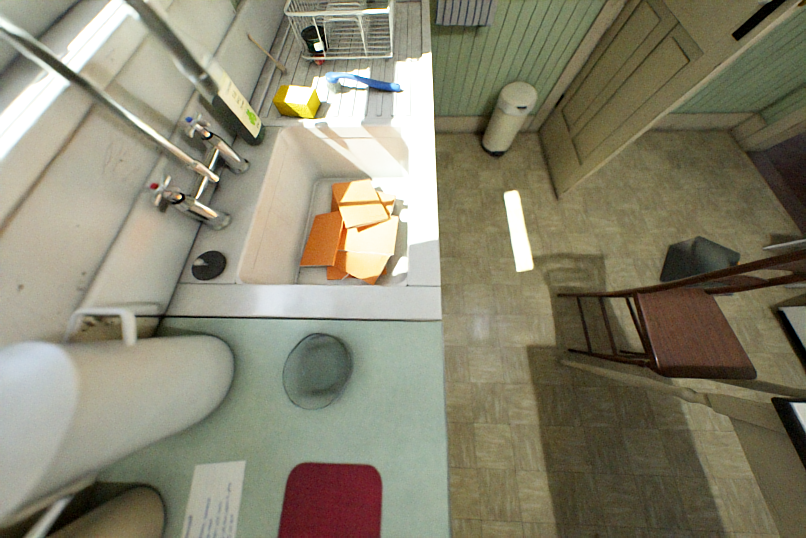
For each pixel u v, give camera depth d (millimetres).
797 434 414
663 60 866
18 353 175
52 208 250
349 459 288
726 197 1453
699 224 1389
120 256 303
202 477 285
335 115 529
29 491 151
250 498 277
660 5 883
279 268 514
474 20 1048
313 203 674
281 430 301
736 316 1188
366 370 325
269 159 479
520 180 1549
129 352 223
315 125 514
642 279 1275
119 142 307
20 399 158
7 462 146
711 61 724
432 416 302
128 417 201
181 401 248
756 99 1447
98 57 279
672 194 1473
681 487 948
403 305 358
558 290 1266
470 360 1148
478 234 1408
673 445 1000
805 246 1241
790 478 447
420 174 452
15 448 149
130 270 314
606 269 1302
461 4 993
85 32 291
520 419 1051
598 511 928
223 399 317
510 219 1440
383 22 676
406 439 294
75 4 326
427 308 355
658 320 772
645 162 1575
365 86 565
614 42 1082
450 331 1202
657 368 724
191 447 297
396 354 332
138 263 323
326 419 305
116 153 304
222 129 465
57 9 302
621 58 1040
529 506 940
